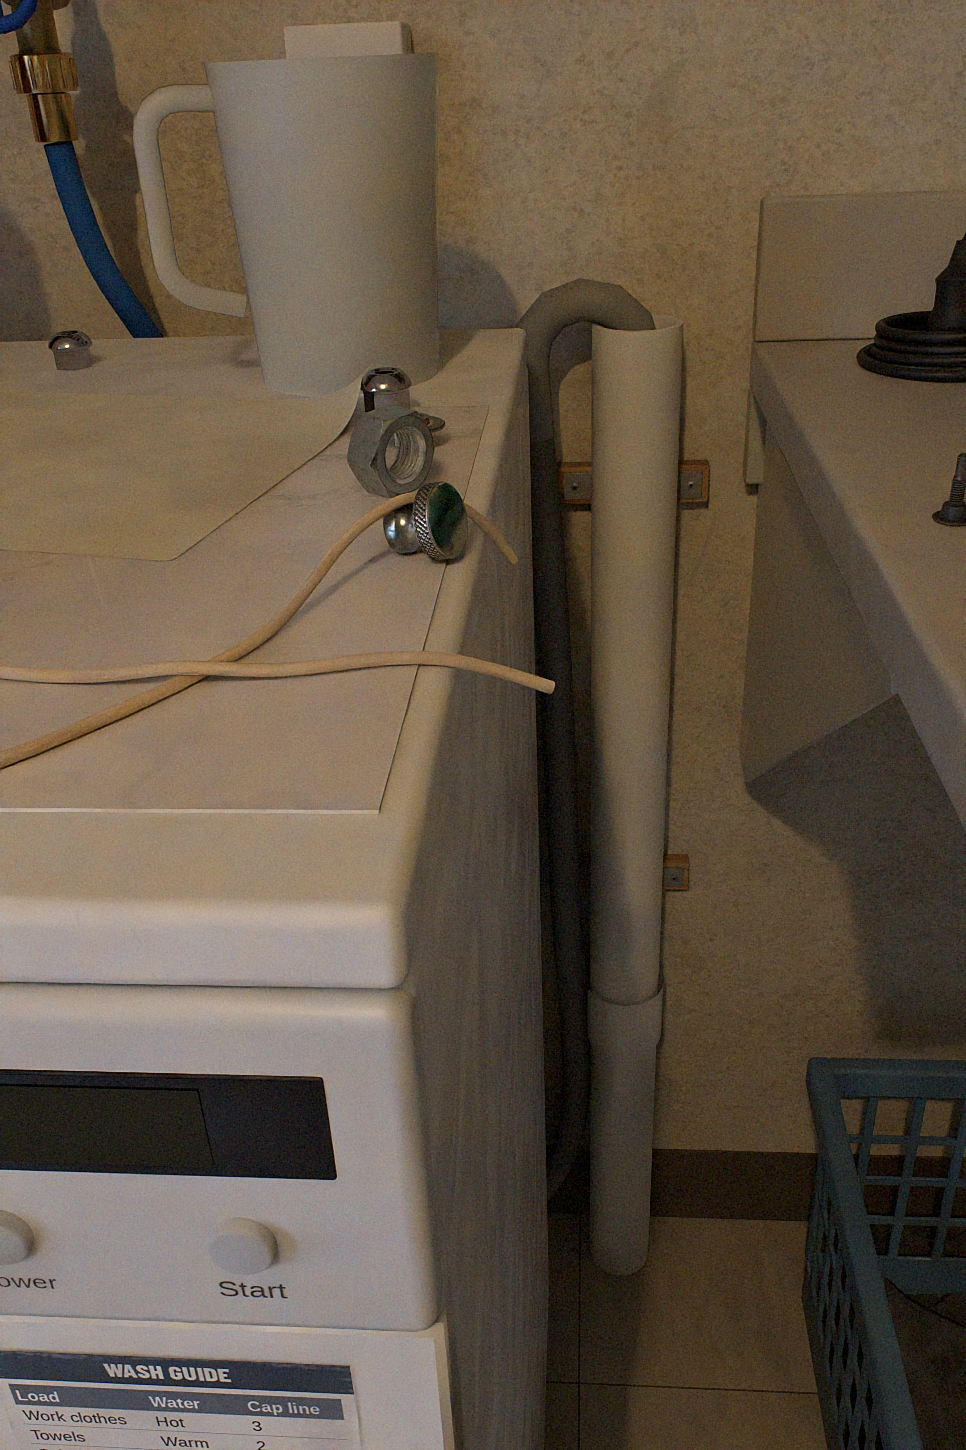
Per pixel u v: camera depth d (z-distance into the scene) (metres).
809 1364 1.130
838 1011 1.129
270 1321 0.304
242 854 0.261
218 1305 0.302
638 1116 1.115
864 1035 1.141
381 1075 0.260
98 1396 0.331
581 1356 1.146
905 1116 1.188
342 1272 0.293
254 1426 0.333
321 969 0.249
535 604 0.894
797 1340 1.151
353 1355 0.315
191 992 0.259
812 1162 1.224
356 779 0.284
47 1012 0.259
